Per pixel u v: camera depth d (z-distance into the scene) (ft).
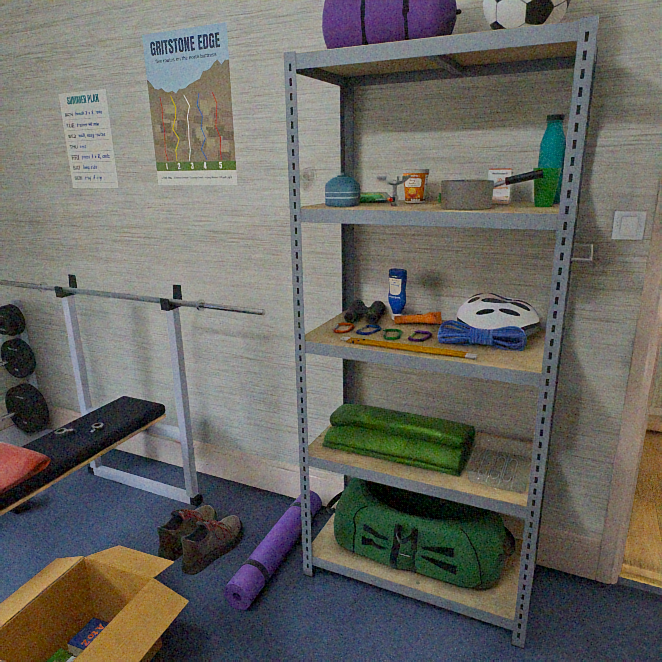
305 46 6.296
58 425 10.369
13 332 9.514
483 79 5.591
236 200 7.293
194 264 7.912
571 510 6.490
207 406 8.607
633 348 5.651
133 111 7.612
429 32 4.814
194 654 5.649
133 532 7.559
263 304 7.583
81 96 7.933
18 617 5.085
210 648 5.716
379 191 6.403
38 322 9.845
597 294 5.699
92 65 7.694
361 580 6.344
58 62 7.945
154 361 8.837
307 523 6.447
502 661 5.509
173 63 7.112
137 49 7.296
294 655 5.617
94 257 8.758
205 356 8.326
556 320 4.573
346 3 4.914
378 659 5.555
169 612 5.210
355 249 6.745
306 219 5.328
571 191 4.252
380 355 5.399
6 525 7.755
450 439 5.790
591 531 6.456
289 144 5.172
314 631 5.902
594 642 5.707
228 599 6.218
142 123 7.603
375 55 4.609
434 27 4.774
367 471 5.866
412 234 6.377
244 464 8.534
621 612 6.080
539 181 4.865
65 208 8.729
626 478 6.054
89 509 8.087
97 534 7.530
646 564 6.794
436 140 5.962
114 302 8.851
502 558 5.920
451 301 6.402
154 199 7.892
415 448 5.937
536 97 5.431
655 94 5.010
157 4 6.974
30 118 8.503
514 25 4.436
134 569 5.638
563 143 5.100
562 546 6.607
